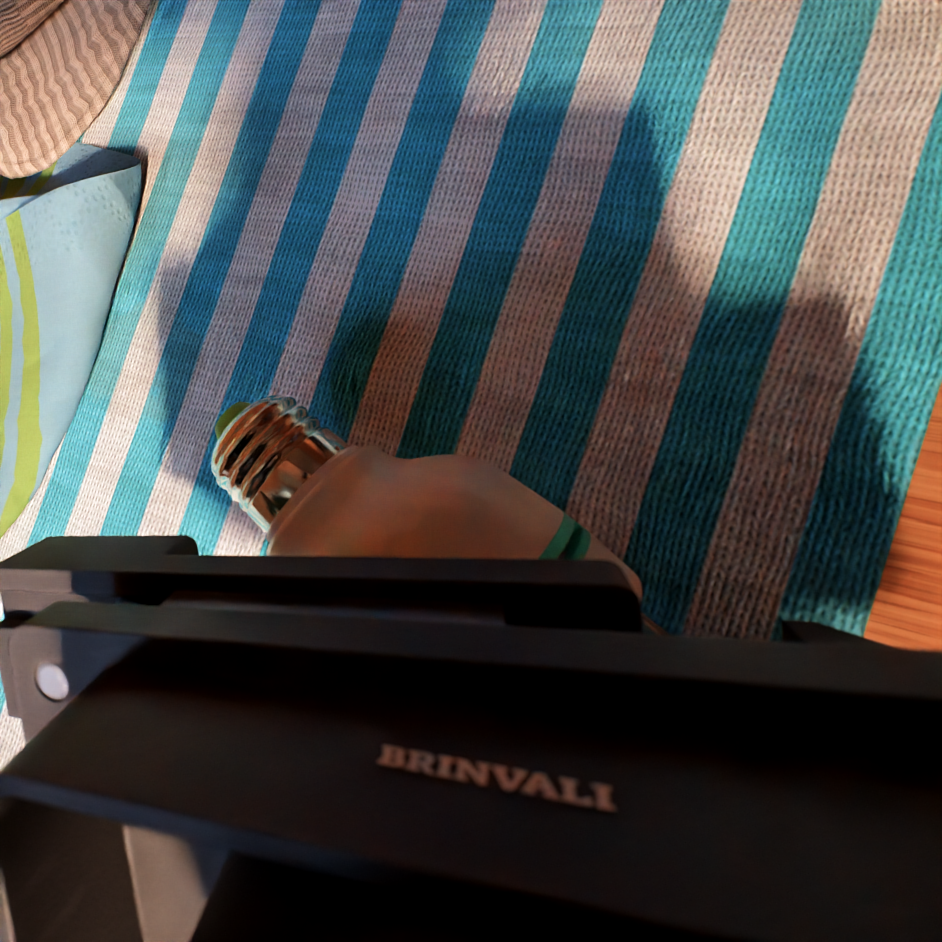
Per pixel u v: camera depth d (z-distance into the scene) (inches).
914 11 4.97
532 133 6.12
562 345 5.67
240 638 2.39
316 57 7.40
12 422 8.00
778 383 4.93
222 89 7.95
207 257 7.58
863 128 4.98
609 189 5.73
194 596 3.13
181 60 8.34
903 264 4.73
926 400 4.54
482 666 1.98
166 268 7.83
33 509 8.09
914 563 4.54
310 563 3.07
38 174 9.34
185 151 8.03
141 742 2.07
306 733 1.98
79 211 7.31
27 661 2.88
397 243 6.54
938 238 4.66
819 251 4.96
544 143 6.06
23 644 2.87
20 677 2.92
